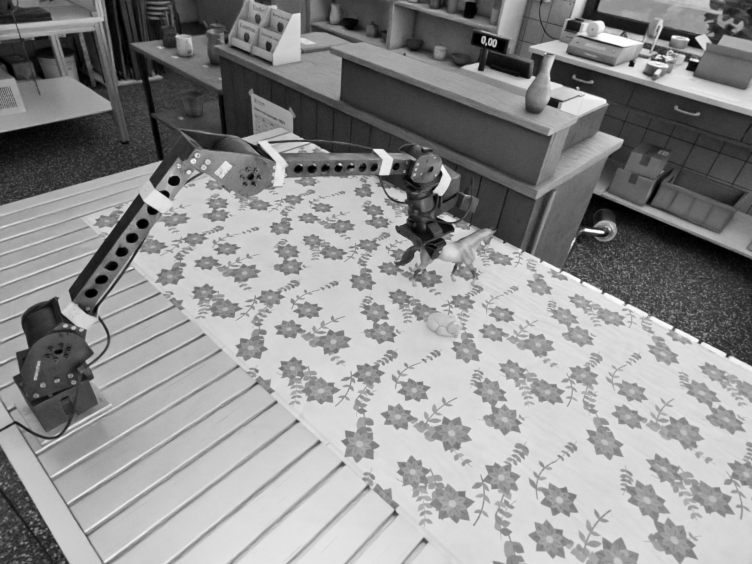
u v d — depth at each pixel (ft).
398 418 3.001
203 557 2.310
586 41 9.381
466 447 2.888
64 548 2.297
